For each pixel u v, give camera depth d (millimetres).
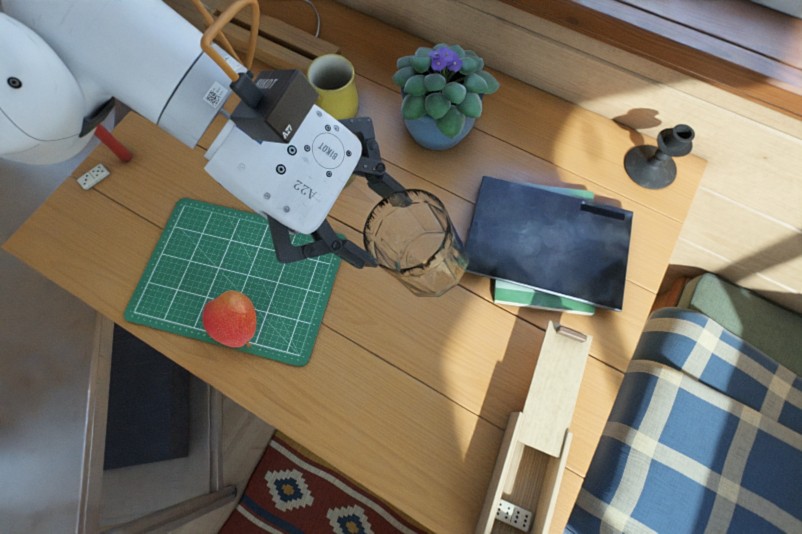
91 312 753
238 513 1224
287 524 1217
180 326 652
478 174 740
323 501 1236
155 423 1080
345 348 641
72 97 249
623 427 880
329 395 619
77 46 268
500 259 663
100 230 711
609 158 748
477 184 733
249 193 332
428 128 686
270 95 265
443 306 661
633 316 653
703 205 836
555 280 650
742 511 803
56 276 685
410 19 823
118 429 1076
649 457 835
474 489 576
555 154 752
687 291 998
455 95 631
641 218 708
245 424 1313
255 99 266
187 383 1200
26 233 711
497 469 563
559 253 665
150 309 661
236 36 804
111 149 719
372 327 652
